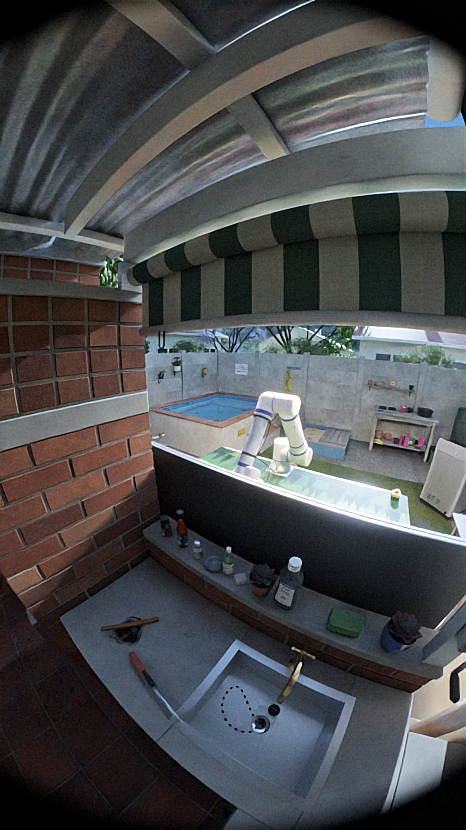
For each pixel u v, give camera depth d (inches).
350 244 13.84
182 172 18.69
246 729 15.06
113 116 10.10
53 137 10.37
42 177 14.46
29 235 24.25
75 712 23.43
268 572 25.48
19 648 33.38
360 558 22.76
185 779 14.36
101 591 30.41
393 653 14.56
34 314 19.77
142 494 36.80
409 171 8.27
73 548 26.77
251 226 15.57
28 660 31.33
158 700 15.72
